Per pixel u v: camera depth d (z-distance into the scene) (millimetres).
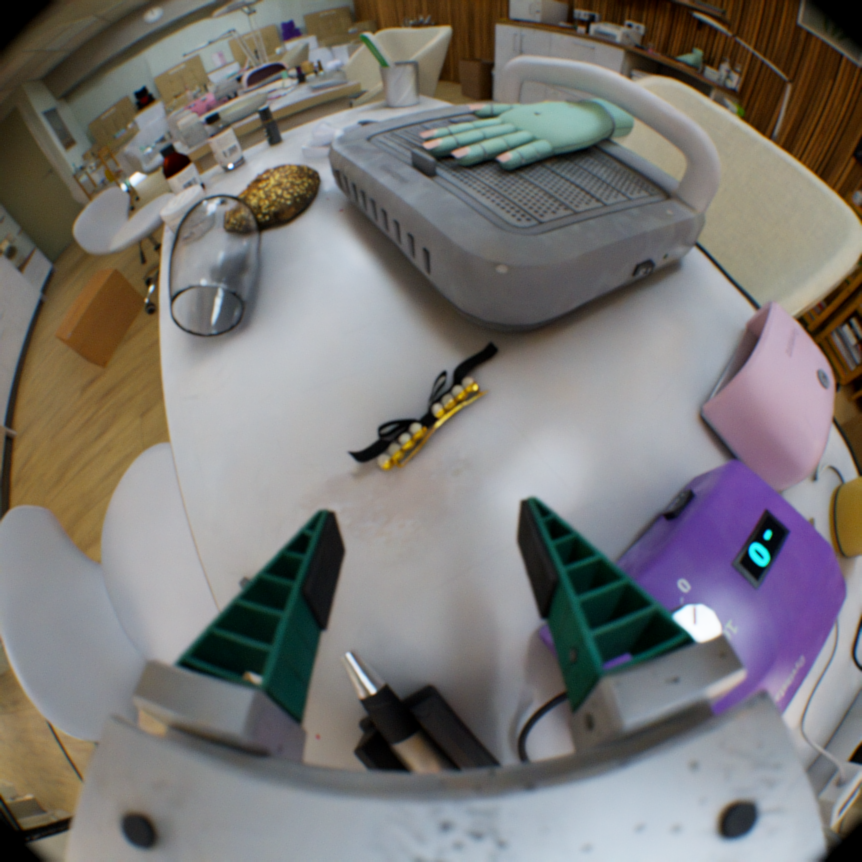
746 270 464
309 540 90
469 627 155
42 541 327
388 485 183
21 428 1219
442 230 169
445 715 128
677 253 202
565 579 68
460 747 109
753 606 87
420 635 155
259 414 205
